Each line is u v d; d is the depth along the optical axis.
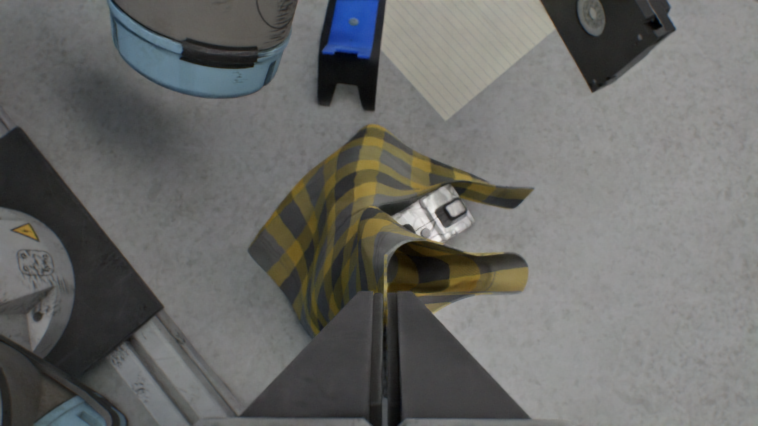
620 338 0.418
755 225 0.436
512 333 0.415
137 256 0.414
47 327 0.338
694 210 0.436
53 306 0.340
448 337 0.088
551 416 0.407
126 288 0.365
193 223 0.420
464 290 0.213
